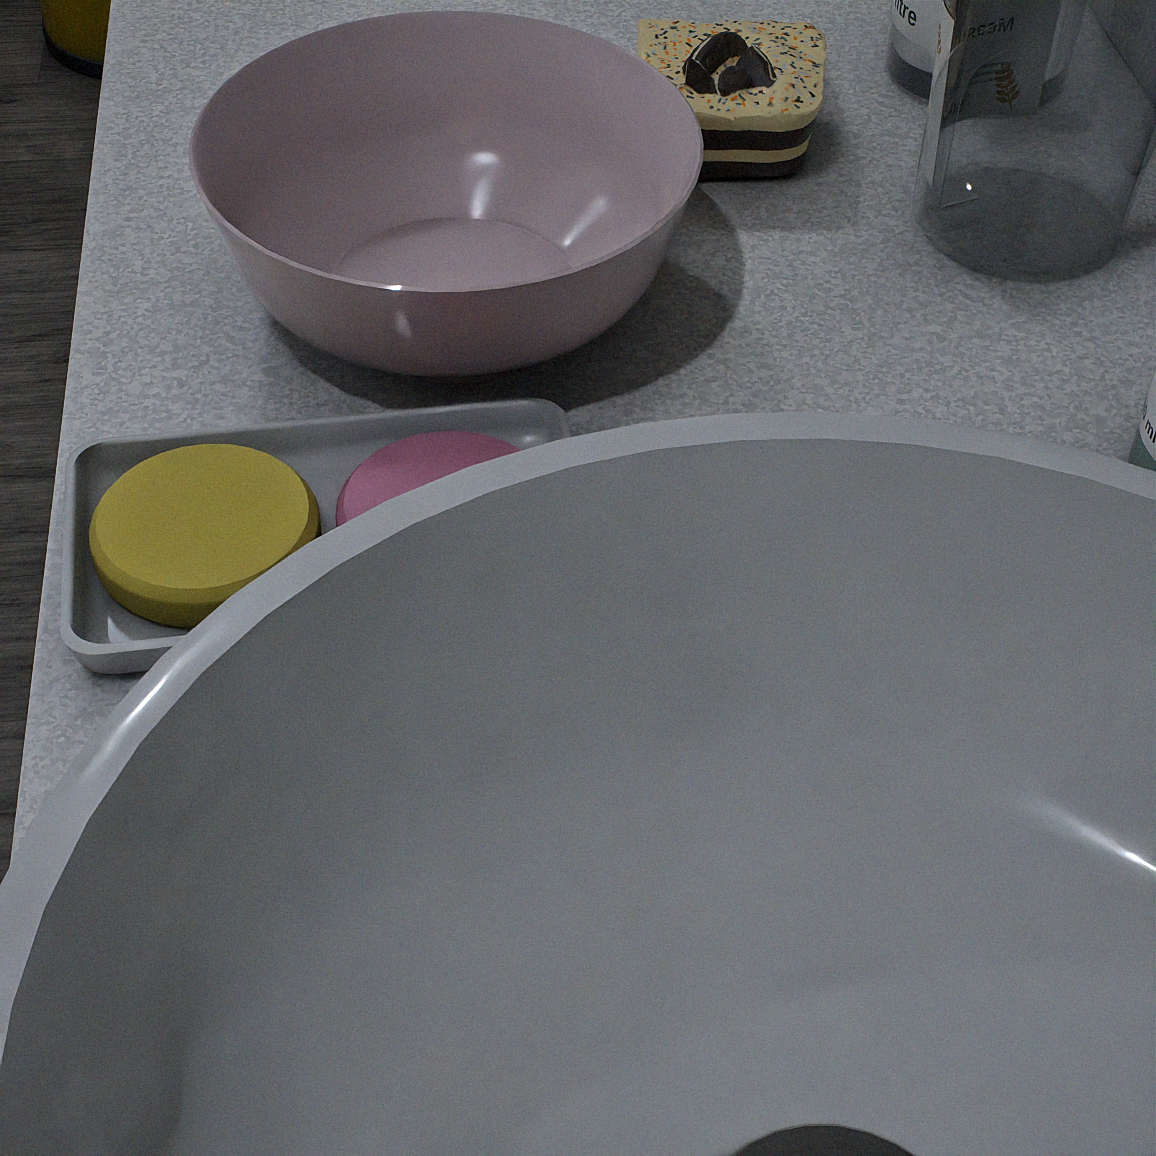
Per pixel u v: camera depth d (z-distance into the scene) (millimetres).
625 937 476
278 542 580
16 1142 339
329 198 723
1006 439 465
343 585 433
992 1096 448
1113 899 483
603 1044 456
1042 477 460
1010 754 501
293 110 709
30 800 534
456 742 481
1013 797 499
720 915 482
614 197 717
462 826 486
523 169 738
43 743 549
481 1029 456
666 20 784
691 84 738
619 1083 449
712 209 754
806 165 779
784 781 506
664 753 506
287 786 444
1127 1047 456
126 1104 394
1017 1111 446
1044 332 701
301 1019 447
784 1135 439
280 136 707
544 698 491
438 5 869
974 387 677
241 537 581
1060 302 714
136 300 703
